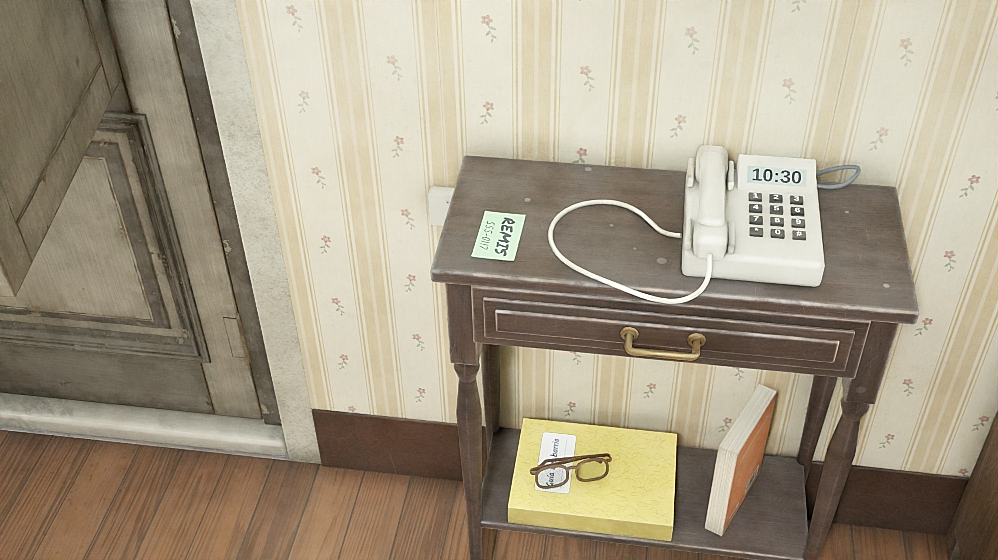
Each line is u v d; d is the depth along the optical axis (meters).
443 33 1.514
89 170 1.832
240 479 2.155
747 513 1.833
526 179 1.578
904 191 1.570
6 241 1.288
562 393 1.945
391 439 2.089
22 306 2.075
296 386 2.039
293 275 1.854
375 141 1.649
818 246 1.398
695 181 1.501
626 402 1.935
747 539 1.796
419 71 1.559
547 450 1.885
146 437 2.206
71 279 2.008
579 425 1.925
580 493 1.818
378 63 1.560
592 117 1.566
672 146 1.578
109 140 1.797
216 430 2.182
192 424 2.194
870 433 1.896
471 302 1.487
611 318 1.444
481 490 1.784
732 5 1.426
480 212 1.524
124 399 2.210
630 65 1.503
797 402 1.873
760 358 1.451
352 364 1.976
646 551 2.019
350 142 1.657
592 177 1.578
